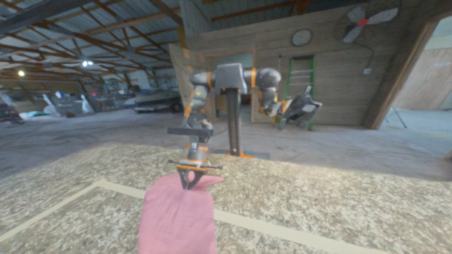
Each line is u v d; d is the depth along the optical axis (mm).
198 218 281
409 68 1761
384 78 2056
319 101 2469
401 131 2113
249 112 4408
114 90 9152
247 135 2256
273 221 269
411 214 270
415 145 1635
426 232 237
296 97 305
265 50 2311
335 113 2495
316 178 387
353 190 337
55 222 288
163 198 315
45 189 394
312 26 1999
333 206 295
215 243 234
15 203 346
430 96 3372
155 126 3146
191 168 331
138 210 308
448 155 1319
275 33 2159
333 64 2150
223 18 3605
